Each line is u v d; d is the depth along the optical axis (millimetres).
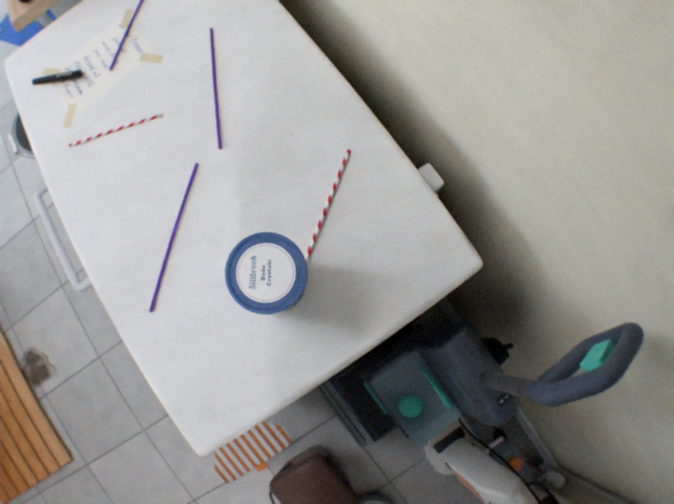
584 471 1186
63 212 780
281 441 1504
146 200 786
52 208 1649
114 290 756
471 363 832
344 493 1250
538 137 603
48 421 1471
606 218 560
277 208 787
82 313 1577
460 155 853
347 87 832
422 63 762
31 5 806
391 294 764
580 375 504
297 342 747
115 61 839
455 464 1238
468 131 772
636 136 428
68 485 1445
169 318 750
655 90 366
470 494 1479
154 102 821
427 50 720
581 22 403
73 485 1447
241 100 823
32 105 821
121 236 774
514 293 996
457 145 839
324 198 791
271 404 727
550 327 916
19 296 1580
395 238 781
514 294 999
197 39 848
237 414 723
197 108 819
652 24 321
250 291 633
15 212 1643
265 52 843
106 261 765
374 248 777
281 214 785
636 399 710
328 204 783
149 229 777
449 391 1016
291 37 850
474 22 566
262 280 637
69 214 779
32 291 1586
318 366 740
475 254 779
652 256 505
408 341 1202
